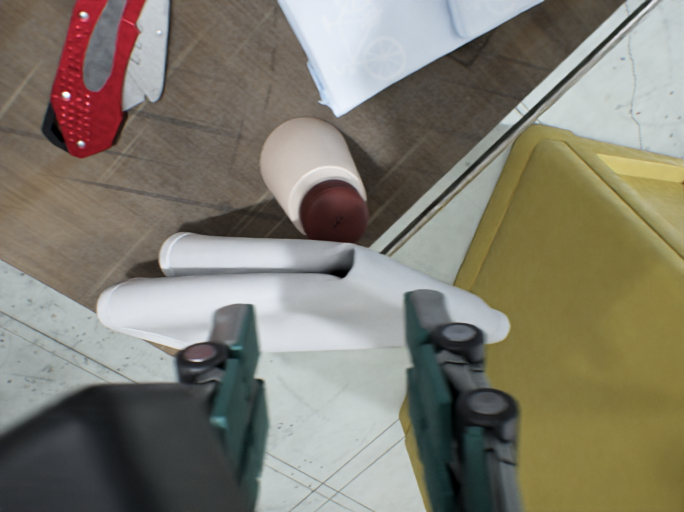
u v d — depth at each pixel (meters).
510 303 1.392
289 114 0.488
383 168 0.521
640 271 1.064
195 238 0.461
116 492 0.056
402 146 0.514
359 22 0.451
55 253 0.518
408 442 1.750
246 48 0.461
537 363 1.278
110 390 0.060
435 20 0.459
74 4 0.433
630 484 1.025
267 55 0.465
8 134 0.468
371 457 1.923
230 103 0.478
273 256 0.383
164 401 0.068
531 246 1.350
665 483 0.966
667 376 0.987
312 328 0.425
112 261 0.528
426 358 0.198
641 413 1.023
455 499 0.204
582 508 1.115
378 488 1.993
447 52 0.471
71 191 0.495
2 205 0.493
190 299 0.413
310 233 0.409
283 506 1.973
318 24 0.447
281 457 1.871
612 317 1.107
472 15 0.453
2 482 0.057
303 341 0.446
